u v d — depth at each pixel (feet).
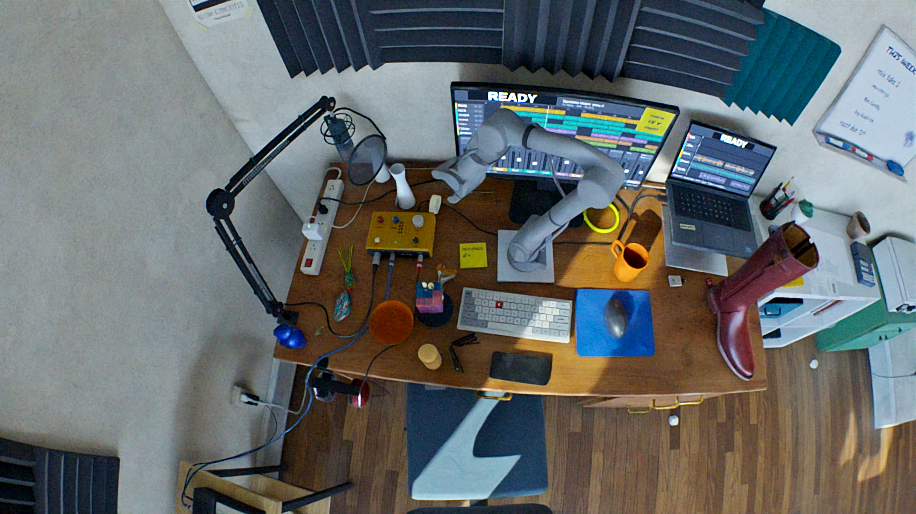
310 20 2.385
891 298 3.203
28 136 1.156
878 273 3.562
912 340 3.455
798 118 2.508
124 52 1.860
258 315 4.530
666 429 4.799
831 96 2.118
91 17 1.383
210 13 2.270
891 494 3.094
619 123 2.587
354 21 2.447
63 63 1.288
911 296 2.793
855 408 4.304
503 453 3.512
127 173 2.231
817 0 1.438
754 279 2.381
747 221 3.032
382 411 5.179
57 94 1.325
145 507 2.136
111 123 1.944
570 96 2.442
